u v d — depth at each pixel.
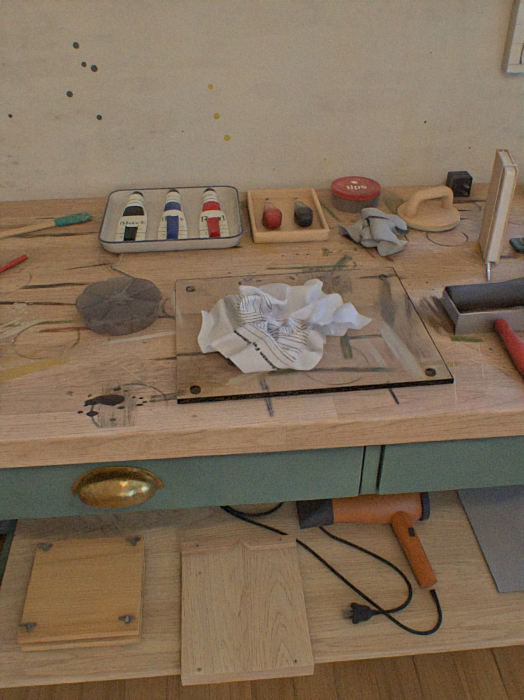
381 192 1.163
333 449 0.757
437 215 1.053
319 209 1.065
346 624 1.179
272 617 1.178
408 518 1.301
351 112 1.116
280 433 0.695
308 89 1.088
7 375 0.754
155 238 1.021
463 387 0.734
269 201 1.089
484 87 1.110
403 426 0.704
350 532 1.342
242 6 1.008
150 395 0.725
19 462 0.688
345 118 1.121
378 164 1.174
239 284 0.892
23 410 0.706
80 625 1.133
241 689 1.327
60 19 0.997
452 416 0.701
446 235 1.030
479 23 1.050
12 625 1.179
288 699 1.310
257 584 1.232
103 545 1.266
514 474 0.808
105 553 1.252
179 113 1.094
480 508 1.380
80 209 1.113
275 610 1.189
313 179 1.180
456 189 1.138
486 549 1.298
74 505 0.775
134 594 1.181
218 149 1.134
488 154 1.179
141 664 1.121
